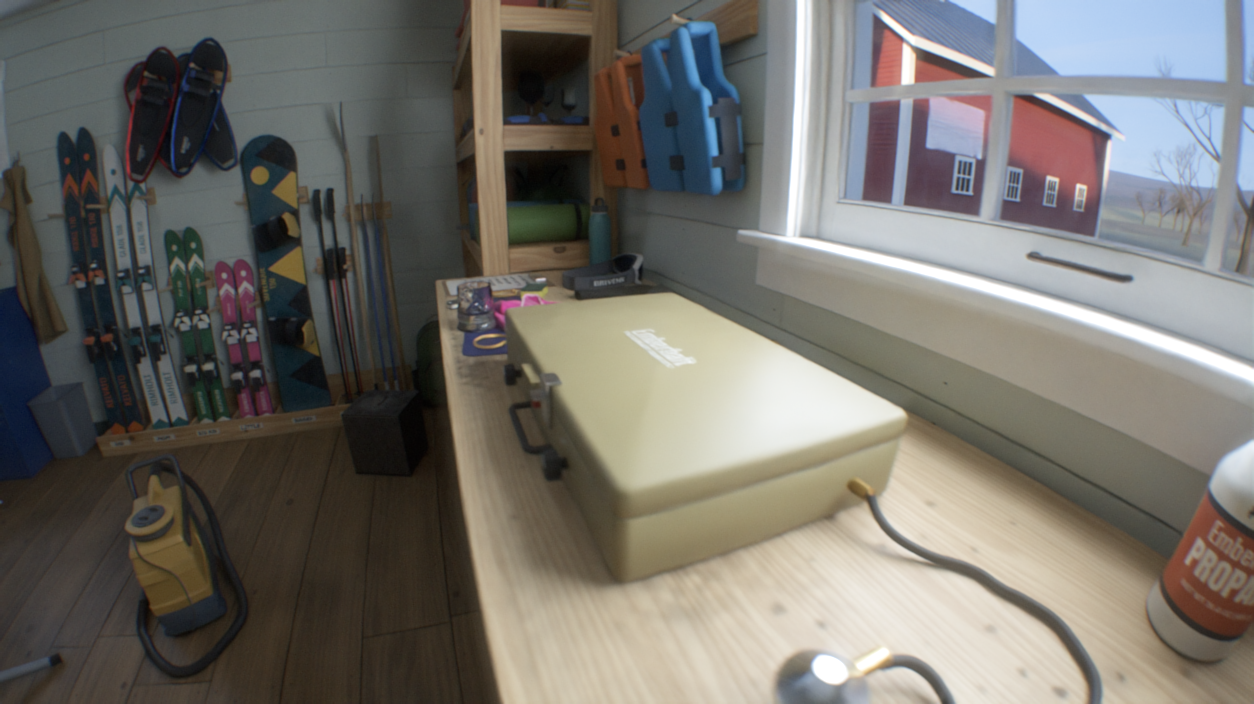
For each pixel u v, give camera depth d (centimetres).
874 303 72.6
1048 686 25.2
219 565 142.8
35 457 173.5
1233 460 22.5
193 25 175.7
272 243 220.6
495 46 136.3
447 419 253.7
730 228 110.3
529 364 60.5
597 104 141.9
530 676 30.6
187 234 205.6
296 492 187.5
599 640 33.7
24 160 156.9
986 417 57.5
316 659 115.0
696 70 92.9
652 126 114.3
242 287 224.9
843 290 78.5
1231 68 24.8
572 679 30.5
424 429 221.2
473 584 147.9
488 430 63.6
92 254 183.4
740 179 99.2
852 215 81.2
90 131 170.1
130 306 197.2
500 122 145.0
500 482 52.7
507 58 196.0
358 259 238.6
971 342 57.2
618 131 135.0
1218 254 30.9
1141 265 39.3
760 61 90.0
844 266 73.2
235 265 220.0
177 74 167.0
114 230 186.3
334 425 242.2
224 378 238.2
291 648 117.0
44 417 177.6
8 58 134.5
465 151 185.7
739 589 38.2
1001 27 48.7
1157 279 37.7
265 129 208.0
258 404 234.6
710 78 96.7
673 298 87.2
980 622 32.0
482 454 58.0
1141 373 36.9
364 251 247.2
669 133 109.0
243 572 141.7
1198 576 23.0
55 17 140.3
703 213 120.2
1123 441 40.1
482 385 77.1
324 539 162.4
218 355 233.3
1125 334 36.3
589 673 31.0
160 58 159.9
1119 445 40.6
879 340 74.4
